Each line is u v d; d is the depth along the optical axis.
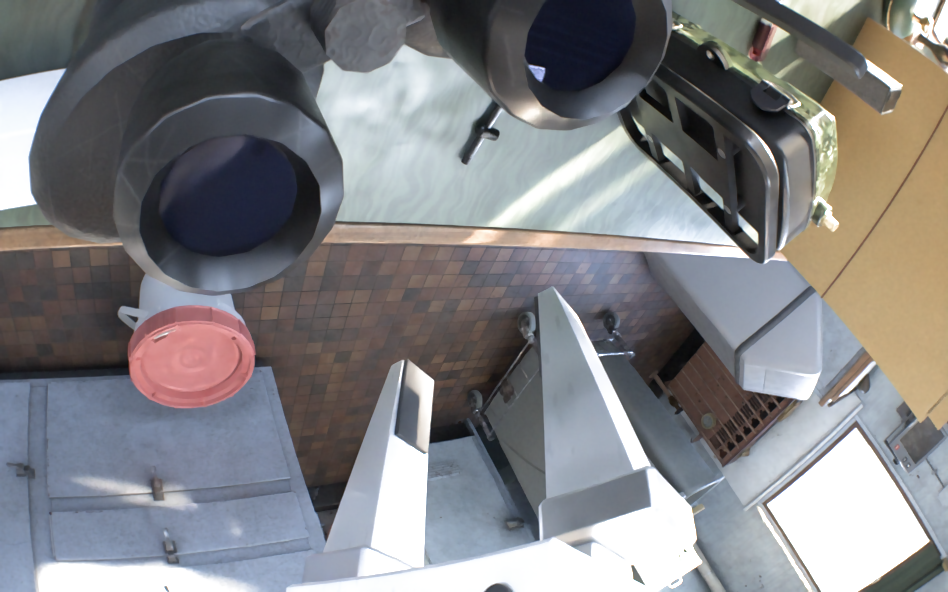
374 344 1.824
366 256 1.527
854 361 1.763
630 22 0.088
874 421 2.031
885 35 0.356
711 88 0.231
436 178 0.324
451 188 0.335
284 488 1.309
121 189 0.067
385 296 1.680
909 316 0.375
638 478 0.105
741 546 2.641
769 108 0.206
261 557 1.133
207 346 1.167
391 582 0.105
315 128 0.077
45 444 1.044
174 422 1.290
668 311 2.630
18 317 1.060
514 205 0.369
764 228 0.240
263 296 1.456
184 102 0.065
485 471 2.290
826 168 0.223
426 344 1.950
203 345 1.158
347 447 2.240
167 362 1.140
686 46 0.249
